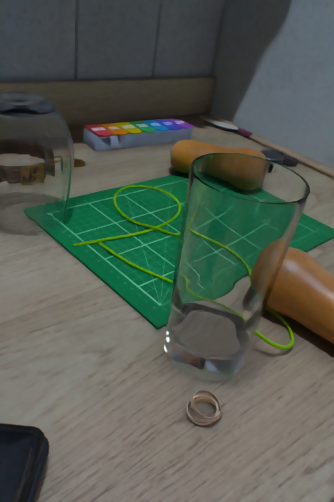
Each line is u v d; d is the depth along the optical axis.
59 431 0.269
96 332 0.343
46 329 0.338
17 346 0.320
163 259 0.437
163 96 0.814
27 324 0.339
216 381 0.320
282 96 0.789
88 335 0.339
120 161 0.634
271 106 0.811
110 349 0.330
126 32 0.718
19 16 0.603
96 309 0.365
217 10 0.820
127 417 0.284
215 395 0.304
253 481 0.262
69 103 0.696
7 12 0.591
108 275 0.401
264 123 0.831
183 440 0.277
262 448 0.281
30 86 0.642
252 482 0.261
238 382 0.323
